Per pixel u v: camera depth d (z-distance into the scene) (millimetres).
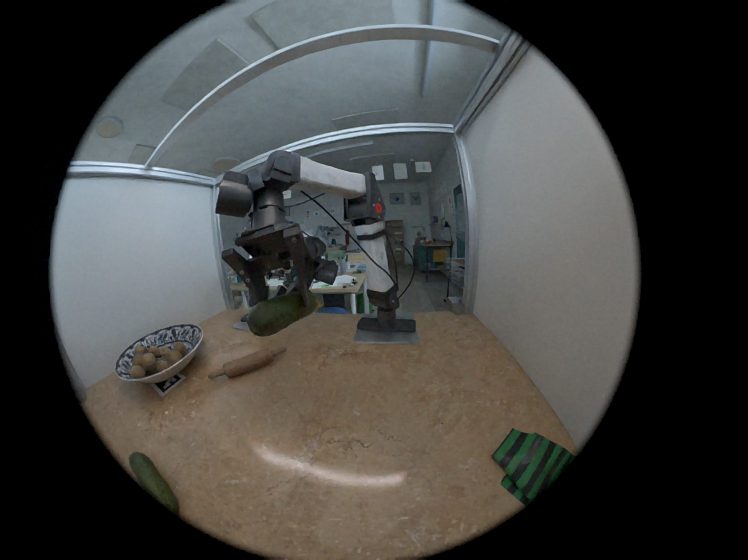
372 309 2642
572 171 91
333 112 1821
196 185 616
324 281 575
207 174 2715
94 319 163
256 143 2270
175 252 546
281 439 202
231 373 337
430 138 2471
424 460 145
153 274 438
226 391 297
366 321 599
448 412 221
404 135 504
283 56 166
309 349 487
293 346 504
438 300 2647
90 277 163
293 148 574
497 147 279
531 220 234
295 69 946
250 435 199
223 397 277
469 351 370
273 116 1686
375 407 271
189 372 330
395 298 514
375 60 887
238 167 643
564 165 103
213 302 758
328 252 4175
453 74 867
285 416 254
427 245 3534
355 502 97
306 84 1205
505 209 325
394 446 182
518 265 299
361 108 1755
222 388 303
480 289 508
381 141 2747
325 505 92
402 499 91
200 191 648
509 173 270
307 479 133
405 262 6116
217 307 781
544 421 99
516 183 256
